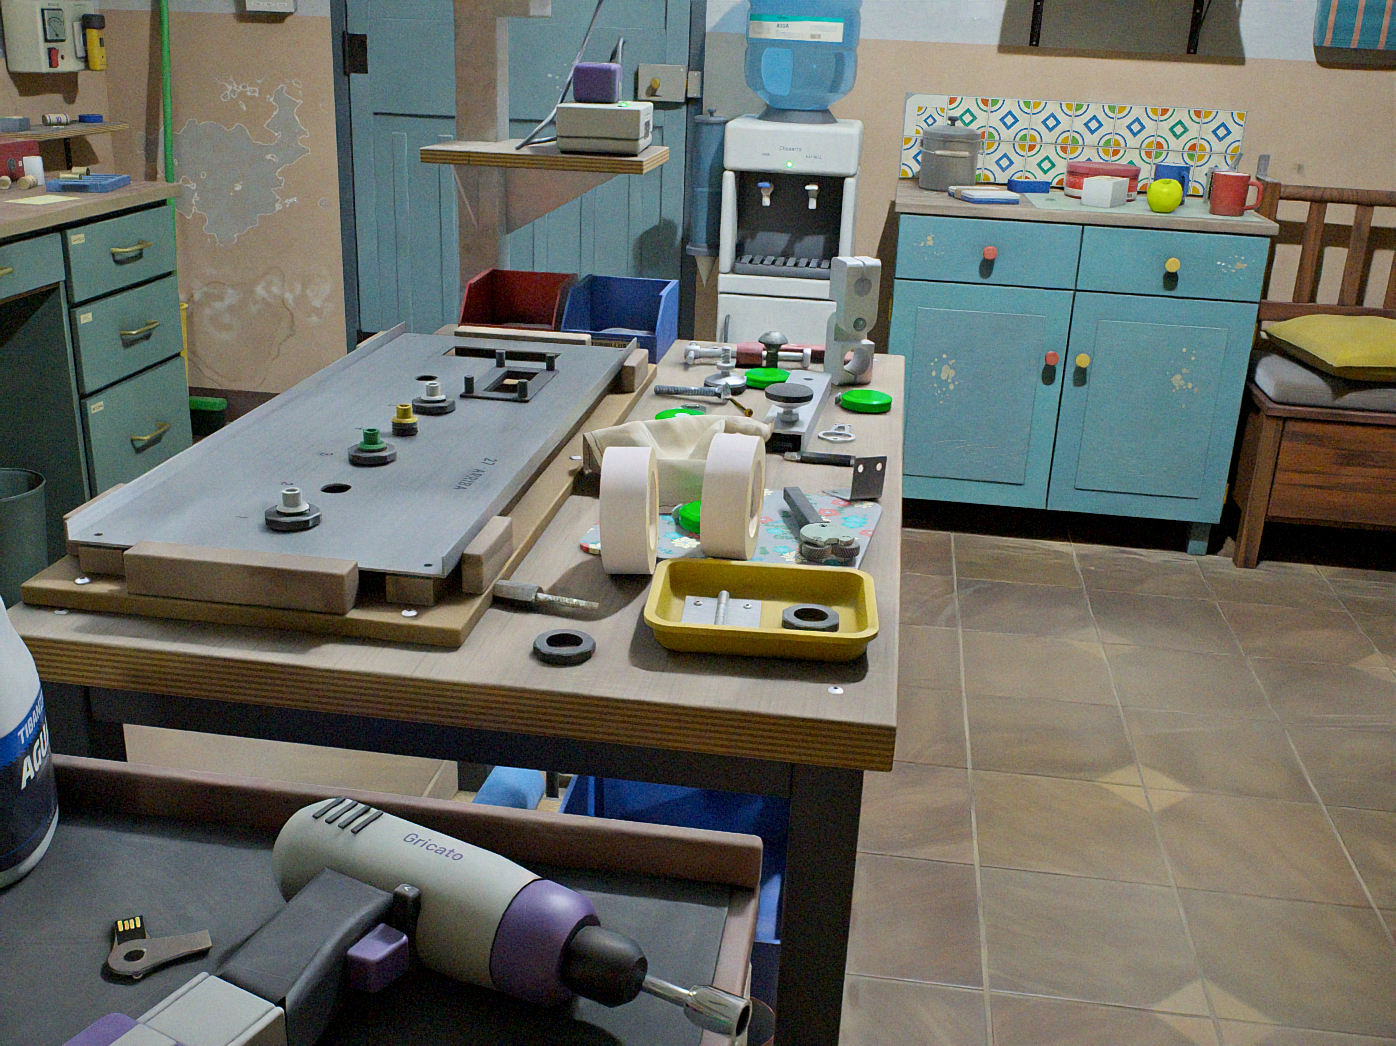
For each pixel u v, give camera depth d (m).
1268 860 2.089
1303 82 3.313
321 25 3.602
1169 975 1.824
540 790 1.714
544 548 0.958
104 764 0.663
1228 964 1.850
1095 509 3.277
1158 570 3.211
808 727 0.743
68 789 0.665
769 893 1.594
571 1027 0.536
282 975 0.496
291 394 1.154
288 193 3.772
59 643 0.795
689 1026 0.539
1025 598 3.021
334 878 0.552
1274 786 2.299
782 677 0.785
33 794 0.608
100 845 0.637
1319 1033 1.725
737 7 3.440
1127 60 3.353
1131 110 3.383
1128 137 3.406
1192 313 3.088
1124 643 2.819
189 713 0.822
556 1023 0.538
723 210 3.207
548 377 1.256
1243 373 3.118
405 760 2.271
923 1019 1.726
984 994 1.778
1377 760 2.395
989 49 3.390
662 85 3.509
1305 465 3.134
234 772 2.213
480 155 1.457
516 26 3.537
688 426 1.165
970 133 3.255
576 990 0.526
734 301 3.276
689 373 1.442
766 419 1.215
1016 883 2.010
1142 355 3.133
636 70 3.533
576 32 3.522
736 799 1.684
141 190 2.935
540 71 3.568
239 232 3.830
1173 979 1.817
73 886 0.607
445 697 0.769
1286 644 2.845
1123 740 2.431
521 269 3.770
